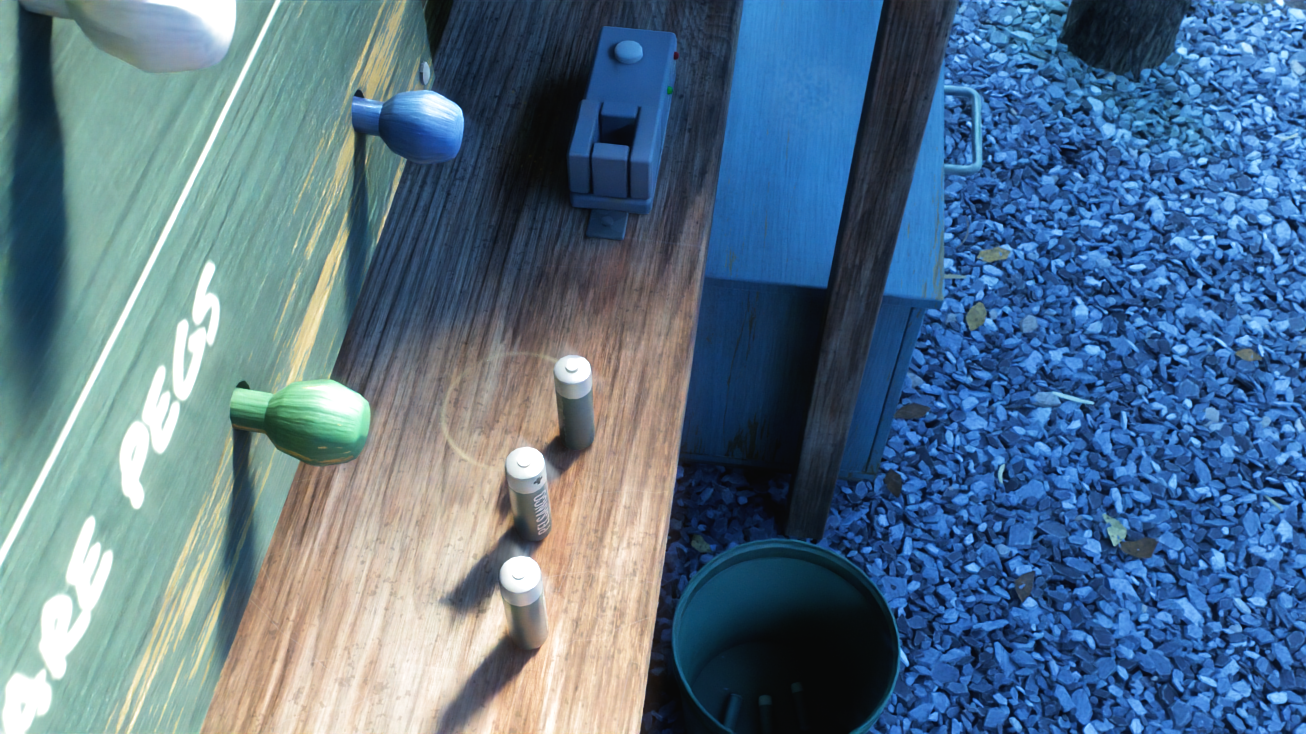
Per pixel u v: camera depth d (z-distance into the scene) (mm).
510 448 511
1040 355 1585
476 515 493
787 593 1266
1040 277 1668
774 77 1323
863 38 1361
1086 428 1524
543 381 532
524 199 595
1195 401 1572
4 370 212
